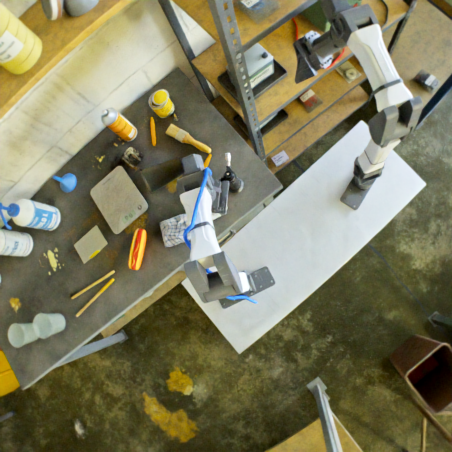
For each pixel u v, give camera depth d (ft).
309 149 6.438
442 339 5.400
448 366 4.919
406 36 5.803
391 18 3.618
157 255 3.693
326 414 4.490
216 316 3.518
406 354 5.027
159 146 3.890
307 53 2.478
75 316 3.795
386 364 5.550
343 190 3.444
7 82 2.167
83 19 2.102
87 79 3.292
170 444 6.100
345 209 3.412
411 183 3.303
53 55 2.104
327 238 3.407
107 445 6.351
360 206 3.384
